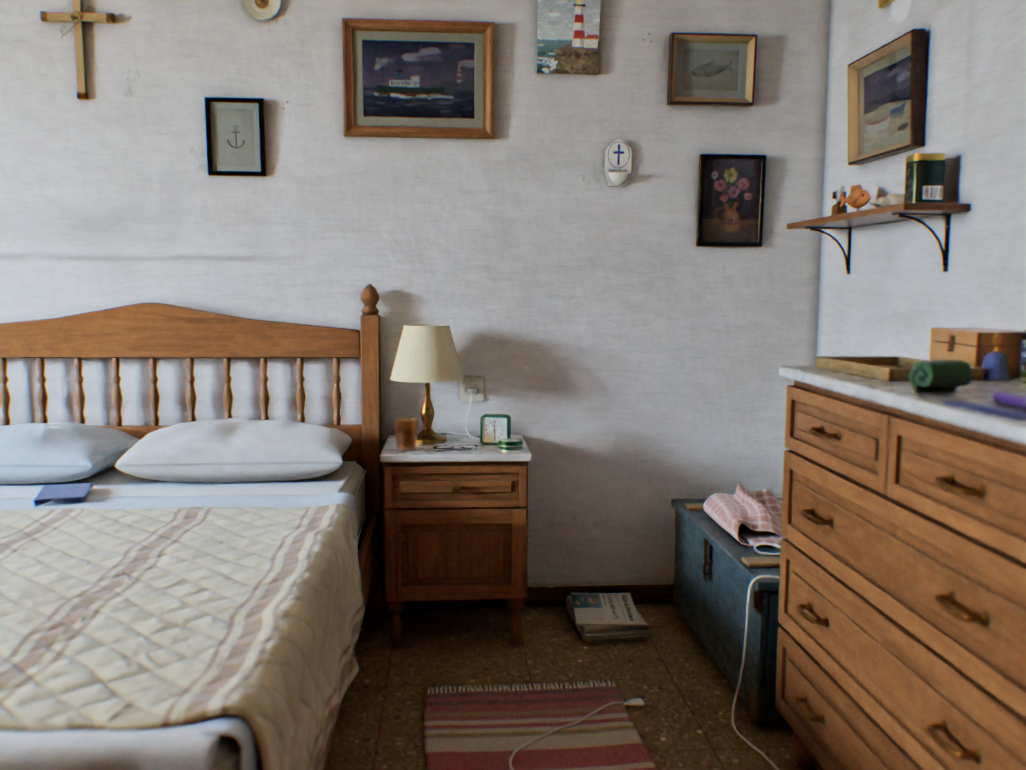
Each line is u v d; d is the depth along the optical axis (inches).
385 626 118.61
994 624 51.43
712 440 126.11
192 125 116.85
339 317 120.72
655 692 99.85
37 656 55.54
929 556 58.58
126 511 90.40
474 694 98.35
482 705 96.08
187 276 118.78
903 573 61.72
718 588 103.57
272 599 65.22
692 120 121.31
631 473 125.78
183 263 118.57
